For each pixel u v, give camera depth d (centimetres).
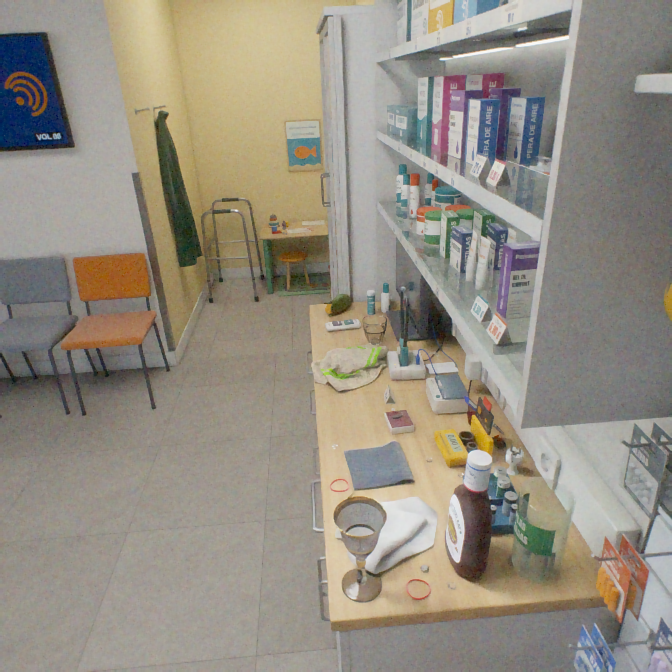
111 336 294.1
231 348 379.2
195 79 439.3
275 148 467.8
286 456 266.1
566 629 93.0
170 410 309.1
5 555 216.4
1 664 174.7
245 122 456.6
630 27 50.5
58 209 308.9
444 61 176.0
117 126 291.4
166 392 327.8
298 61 438.7
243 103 449.9
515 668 97.1
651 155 56.1
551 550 88.0
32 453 277.6
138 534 223.5
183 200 366.0
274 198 487.2
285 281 500.2
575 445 103.7
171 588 198.5
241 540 218.1
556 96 102.3
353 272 212.0
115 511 236.4
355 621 88.0
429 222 138.3
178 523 228.2
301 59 438.2
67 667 172.8
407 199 180.6
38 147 285.6
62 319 319.2
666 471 65.4
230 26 424.2
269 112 454.4
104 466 265.3
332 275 277.4
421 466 121.5
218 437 283.1
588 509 92.6
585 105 53.4
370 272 212.5
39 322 317.1
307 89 448.5
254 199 486.3
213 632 181.7
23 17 266.1
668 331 66.0
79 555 214.7
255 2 418.1
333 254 240.0
